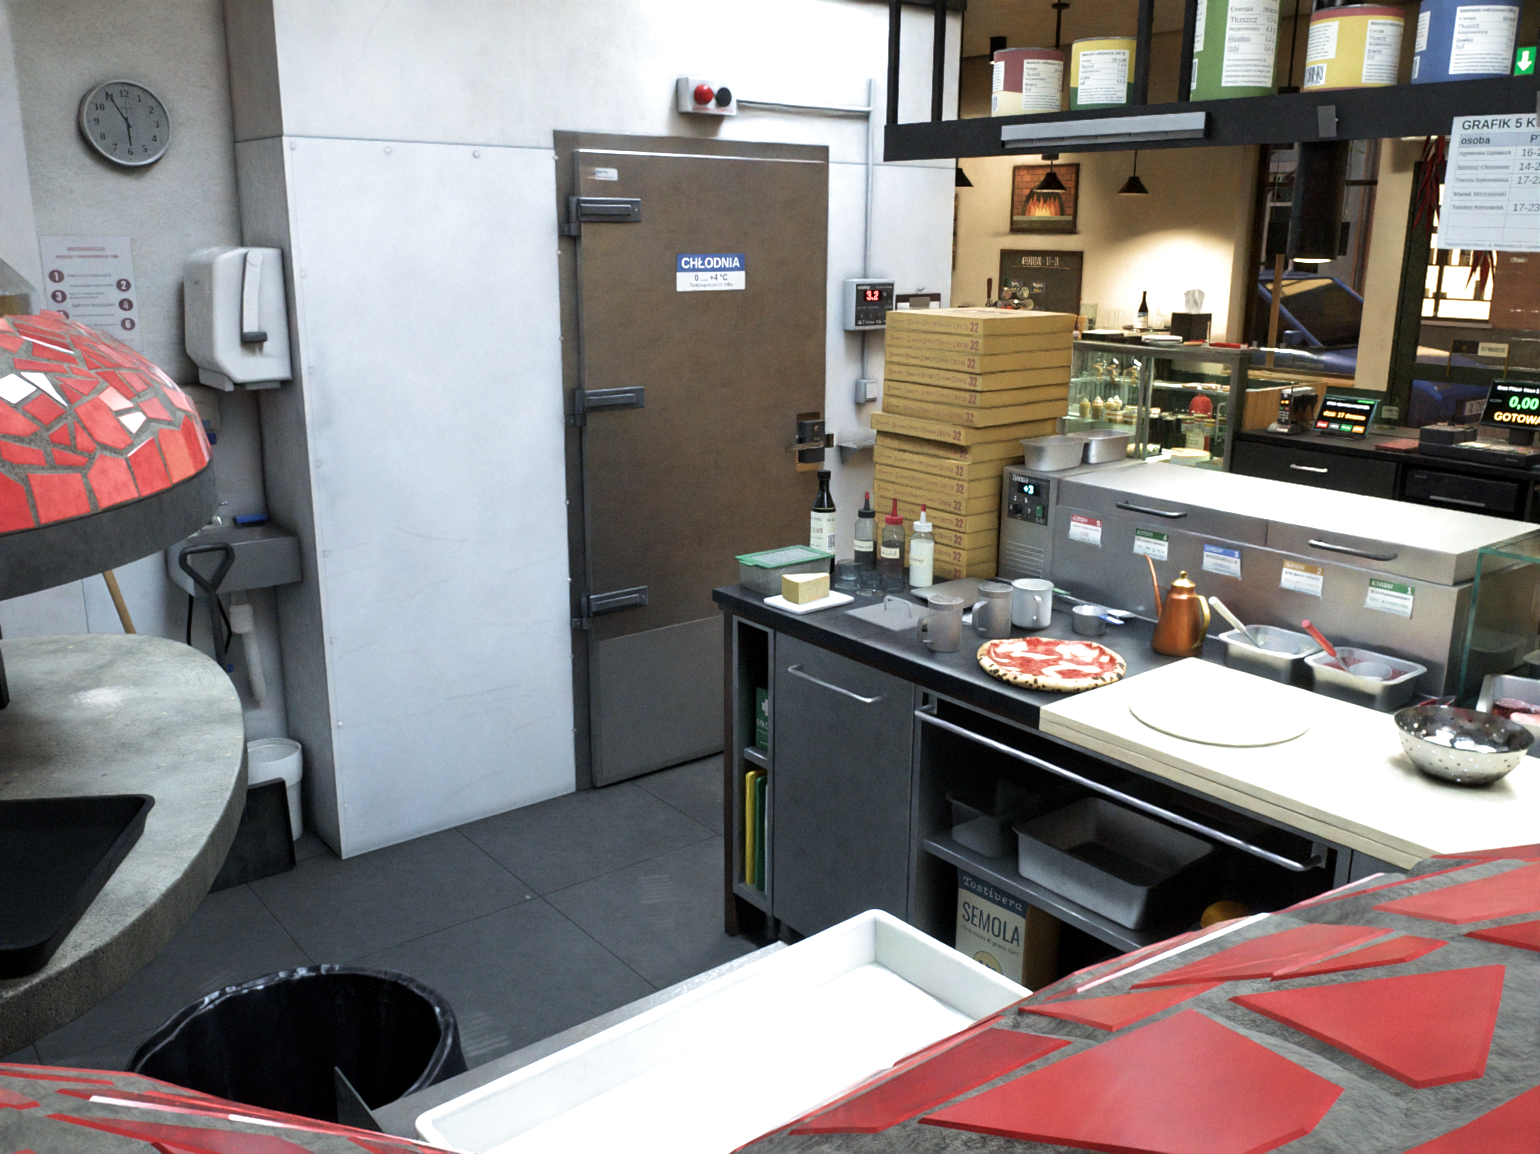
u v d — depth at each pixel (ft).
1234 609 8.937
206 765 5.431
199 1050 6.458
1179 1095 0.602
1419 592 7.923
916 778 8.854
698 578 14.050
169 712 6.015
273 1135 0.737
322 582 11.589
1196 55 8.288
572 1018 9.824
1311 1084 0.571
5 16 9.318
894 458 10.833
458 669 12.617
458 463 12.187
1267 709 7.517
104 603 11.694
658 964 10.553
